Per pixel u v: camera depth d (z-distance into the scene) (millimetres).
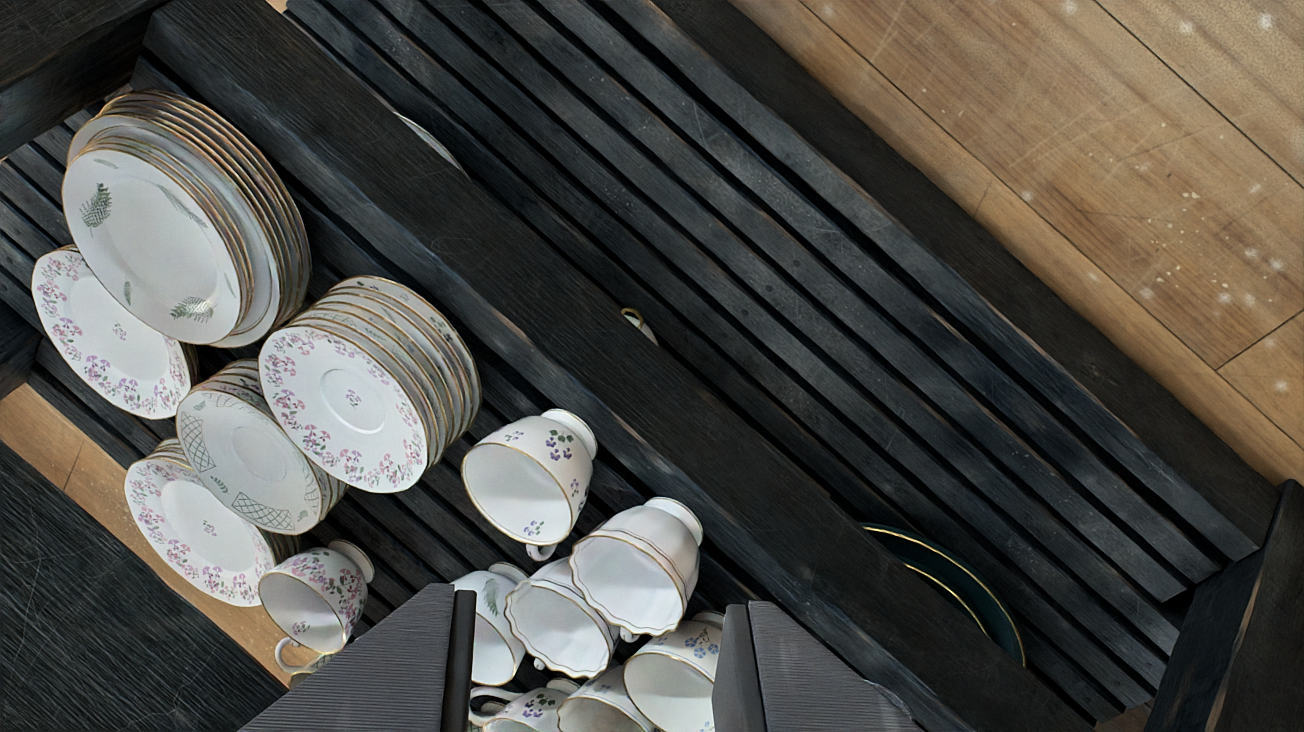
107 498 2457
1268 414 1355
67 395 1393
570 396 1062
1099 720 1527
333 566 1265
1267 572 1292
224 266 1060
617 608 1077
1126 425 1311
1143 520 1358
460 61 1434
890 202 1314
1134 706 1493
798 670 133
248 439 1197
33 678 802
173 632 848
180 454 1285
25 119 1010
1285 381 1328
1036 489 1397
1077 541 1409
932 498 1470
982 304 1309
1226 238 1279
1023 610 1491
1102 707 1515
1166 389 1391
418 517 1244
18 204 1252
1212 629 1285
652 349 1101
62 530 848
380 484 1087
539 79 1401
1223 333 1330
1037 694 1107
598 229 1472
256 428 1178
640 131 1379
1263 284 1286
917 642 1078
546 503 1086
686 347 1506
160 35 1052
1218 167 1246
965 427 1395
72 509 856
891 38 1321
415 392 1027
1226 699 1190
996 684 1093
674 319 1492
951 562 1486
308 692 124
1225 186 1253
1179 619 1419
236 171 1037
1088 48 1242
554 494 1089
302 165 1059
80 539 850
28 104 997
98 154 1051
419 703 124
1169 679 1281
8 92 961
